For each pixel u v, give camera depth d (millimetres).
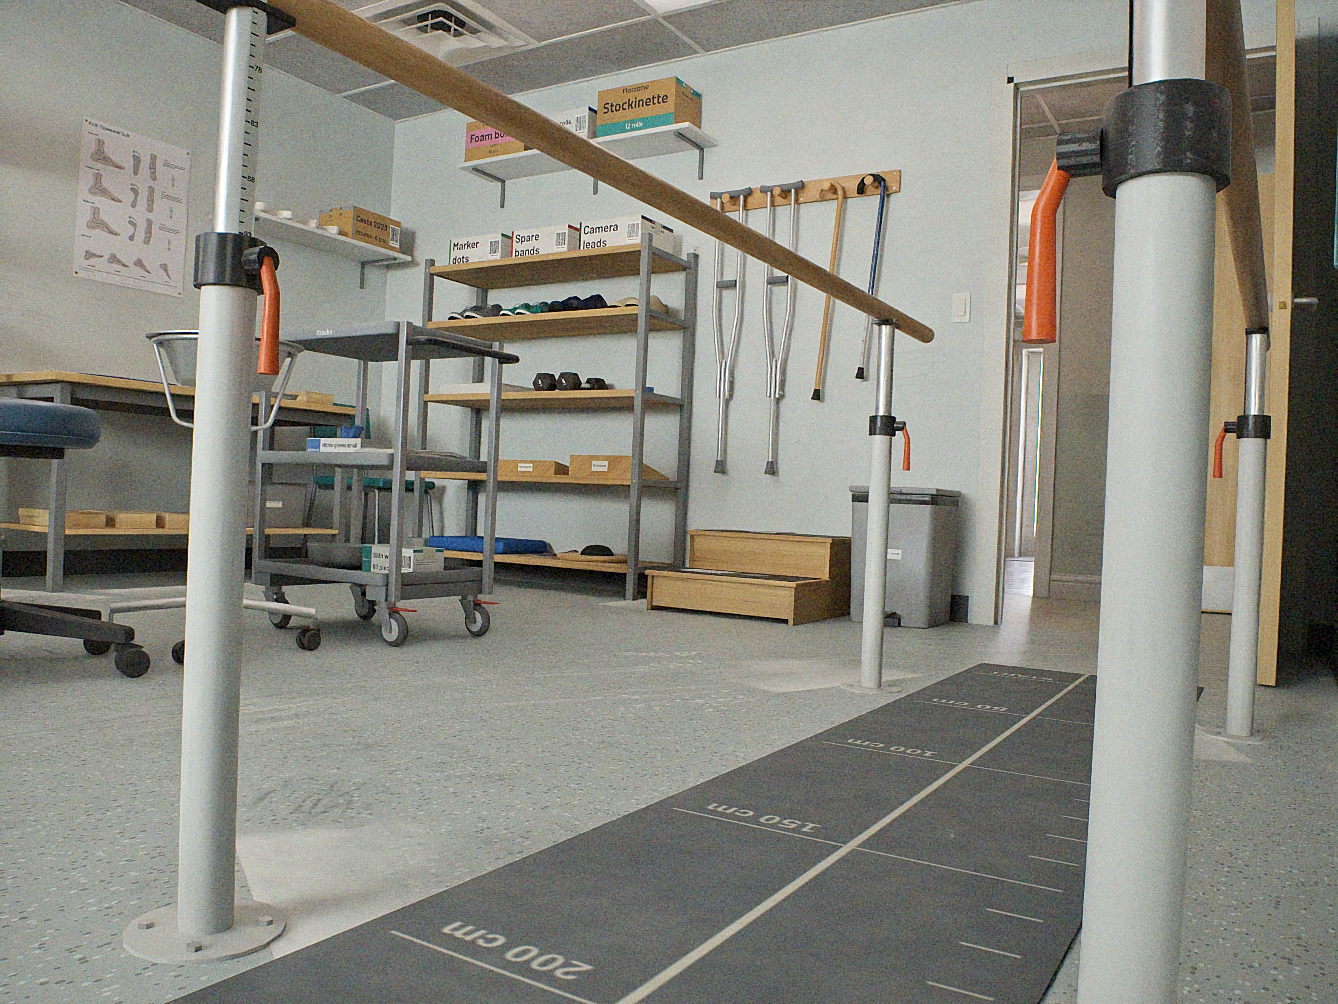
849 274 4181
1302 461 3322
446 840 1199
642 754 1657
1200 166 489
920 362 4020
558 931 950
